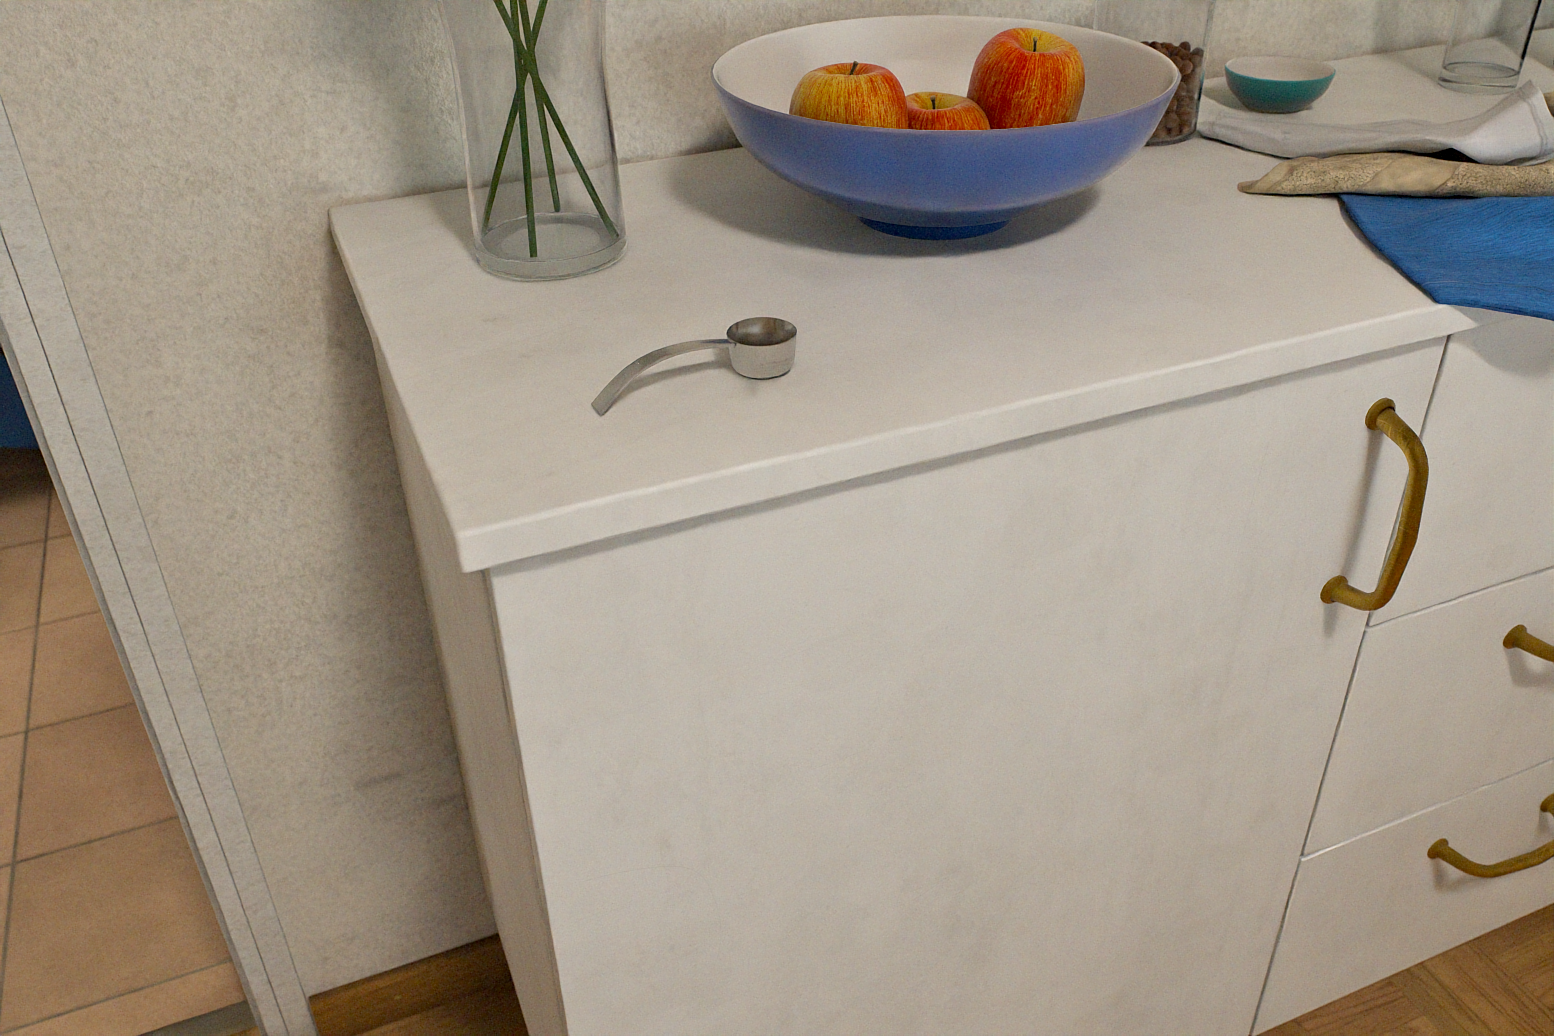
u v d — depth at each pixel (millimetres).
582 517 563
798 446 599
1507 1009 1310
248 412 963
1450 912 1141
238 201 887
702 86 977
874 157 708
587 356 684
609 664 625
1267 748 893
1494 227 773
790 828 737
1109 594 746
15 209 831
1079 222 838
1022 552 700
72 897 1470
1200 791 886
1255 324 701
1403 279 749
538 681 613
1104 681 784
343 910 1238
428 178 930
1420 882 1088
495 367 675
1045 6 1058
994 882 842
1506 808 1083
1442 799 1031
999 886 847
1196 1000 1034
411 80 893
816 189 758
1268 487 755
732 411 629
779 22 976
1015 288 749
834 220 850
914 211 748
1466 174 832
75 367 893
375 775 1174
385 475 1032
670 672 643
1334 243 798
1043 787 813
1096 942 930
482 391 652
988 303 732
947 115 800
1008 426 635
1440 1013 1307
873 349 684
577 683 623
